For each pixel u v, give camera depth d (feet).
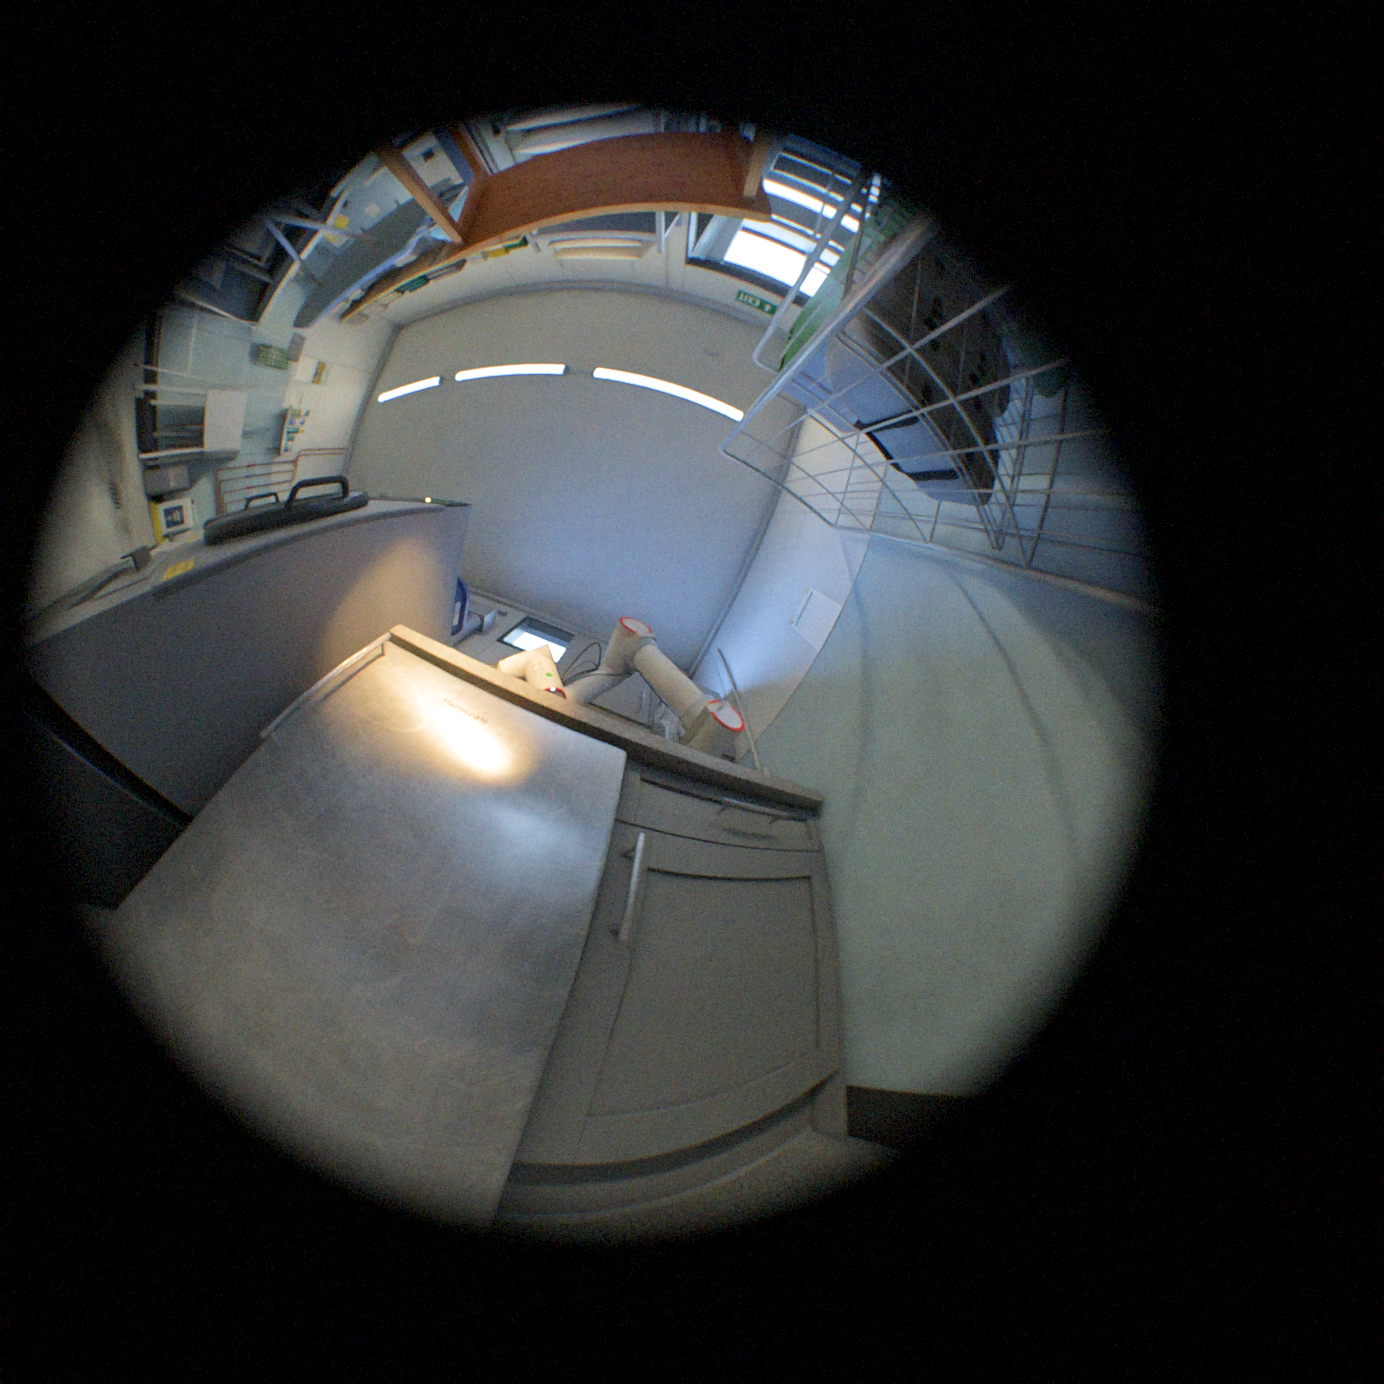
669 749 1.669
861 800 1.213
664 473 5.058
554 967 0.507
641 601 6.825
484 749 1.235
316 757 0.721
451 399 4.178
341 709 0.991
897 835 0.676
